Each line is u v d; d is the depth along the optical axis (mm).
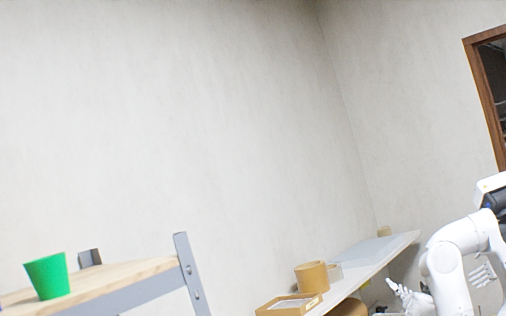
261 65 1900
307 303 1439
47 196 1117
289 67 2047
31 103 1135
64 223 1136
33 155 1112
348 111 2330
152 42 1495
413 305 1435
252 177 1705
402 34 2110
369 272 1676
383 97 2213
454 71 1991
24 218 1056
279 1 2122
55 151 1162
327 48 2347
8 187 1042
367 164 2309
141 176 1351
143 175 1357
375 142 2269
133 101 1389
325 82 2248
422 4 2028
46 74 1185
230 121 1686
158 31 1525
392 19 2126
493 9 1835
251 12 1937
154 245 1328
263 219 1697
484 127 1944
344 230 2077
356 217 2179
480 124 1954
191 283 921
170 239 1375
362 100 2279
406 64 2122
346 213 2120
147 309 1255
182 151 1489
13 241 1020
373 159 2287
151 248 1318
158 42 1515
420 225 2183
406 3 2072
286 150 1891
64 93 1217
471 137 1987
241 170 1670
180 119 1513
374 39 2195
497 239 1161
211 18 1739
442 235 1193
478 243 1171
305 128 2027
